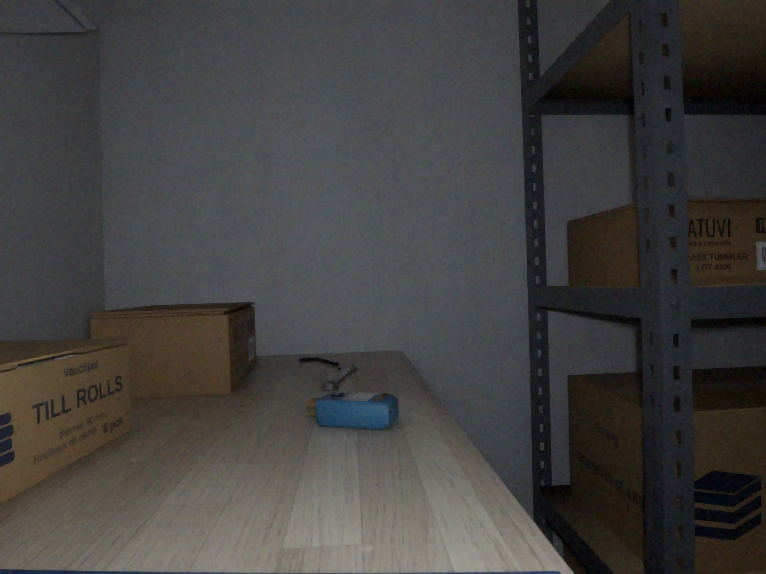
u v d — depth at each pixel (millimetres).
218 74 1044
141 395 656
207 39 1042
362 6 1061
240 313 763
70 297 902
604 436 875
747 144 1108
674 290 607
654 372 620
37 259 808
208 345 665
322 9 1056
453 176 1071
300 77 1053
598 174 1089
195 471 385
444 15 1070
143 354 657
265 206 1049
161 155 1037
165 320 660
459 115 1072
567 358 1085
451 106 1071
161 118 1037
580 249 942
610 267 838
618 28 753
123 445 454
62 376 399
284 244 1051
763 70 917
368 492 337
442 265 1070
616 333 1091
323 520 298
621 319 1092
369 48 1061
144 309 703
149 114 1036
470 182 1073
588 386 933
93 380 441
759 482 723
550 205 1083
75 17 690
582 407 959
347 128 1059
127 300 1033
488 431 1075
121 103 1033
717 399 780
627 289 680
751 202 754
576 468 991
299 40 1053
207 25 1042
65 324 883
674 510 607
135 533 287
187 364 662
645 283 634
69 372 408
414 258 1066
